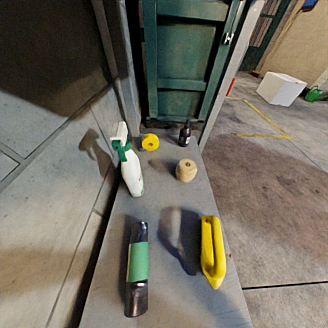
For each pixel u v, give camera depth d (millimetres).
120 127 229
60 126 224
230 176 738
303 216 595
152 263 295
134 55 795
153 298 255
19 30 153
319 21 1882
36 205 183
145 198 409
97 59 345
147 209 384
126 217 363
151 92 845
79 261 286
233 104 1574
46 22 189
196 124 1027
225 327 235
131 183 327
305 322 361
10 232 150
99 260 291
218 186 682
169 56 739
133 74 782
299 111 1588
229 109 1450
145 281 245
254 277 427
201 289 270
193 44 697
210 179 711
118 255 300
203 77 834
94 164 345
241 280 419
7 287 147
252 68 3089
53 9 200
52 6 198
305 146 1025
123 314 238
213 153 873
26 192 168
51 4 196
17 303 158
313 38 1964
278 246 498
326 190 716
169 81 805
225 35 617
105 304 245
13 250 153
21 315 162
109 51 421
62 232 234
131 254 268
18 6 151
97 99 352
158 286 268
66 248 244
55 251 218
